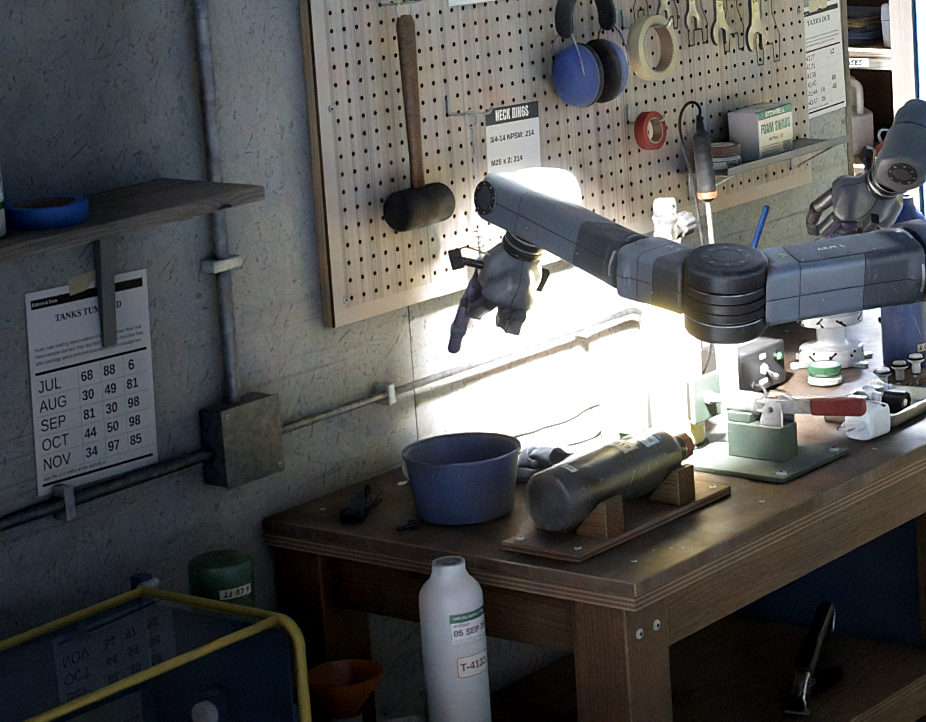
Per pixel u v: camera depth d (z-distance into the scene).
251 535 3.694
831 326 4.376
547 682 4.097
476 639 3.390
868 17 8.518
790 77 4.701
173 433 3.564
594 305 4.309
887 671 4.074
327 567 3.688
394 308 3.876
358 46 3.788
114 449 3.477
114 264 3.464
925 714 4.188
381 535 3.599
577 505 3.469
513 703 4.015
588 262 3.427
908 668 4.083
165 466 3.524
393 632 3.946
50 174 3.370
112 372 3.468
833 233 4.343
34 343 3.359
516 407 4.158
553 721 3.934
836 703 3.952
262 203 3.680
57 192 3.380
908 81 6.444
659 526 3.580
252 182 3.663
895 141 4.111
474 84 3.999
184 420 3.579
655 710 3.447
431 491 3.622
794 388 4.283
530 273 3.674
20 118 3.326
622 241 3.387
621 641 3.393
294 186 3.730
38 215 3.179
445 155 3.952
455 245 3.981
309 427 3.778
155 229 3.520
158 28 3.507
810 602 4.394
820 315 3.361
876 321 4.728
